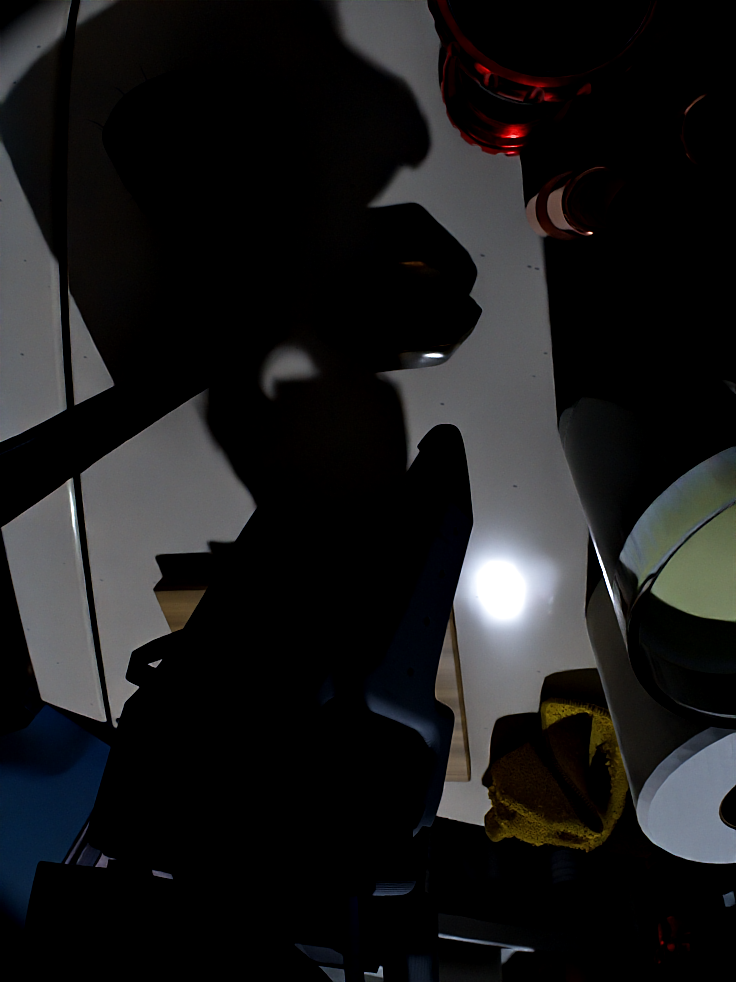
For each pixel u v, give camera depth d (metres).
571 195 0.117
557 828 0.243
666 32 0.139
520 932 0.542
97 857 1.506
